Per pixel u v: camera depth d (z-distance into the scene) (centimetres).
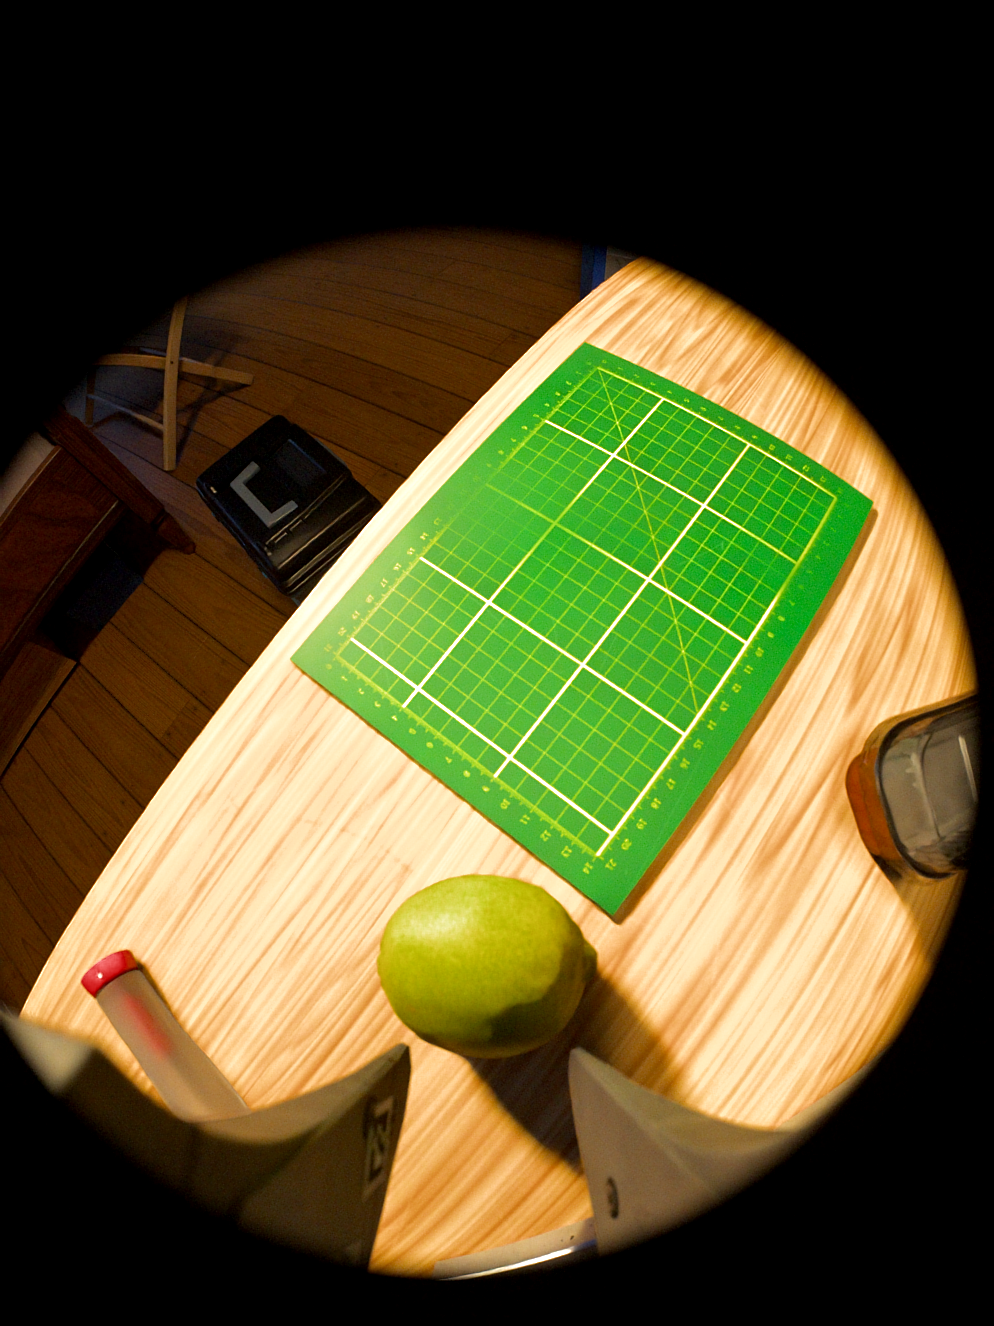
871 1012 15.2
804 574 18.7
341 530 73.7
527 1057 16.7
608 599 19.5
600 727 18.5
